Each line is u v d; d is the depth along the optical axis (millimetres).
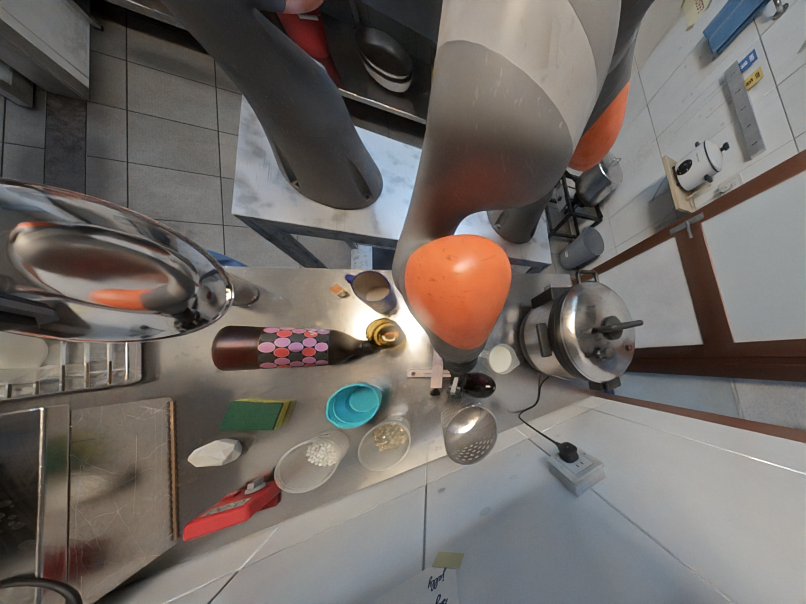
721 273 1018
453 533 293
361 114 1336
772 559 200
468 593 217
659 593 190
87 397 308
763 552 207
